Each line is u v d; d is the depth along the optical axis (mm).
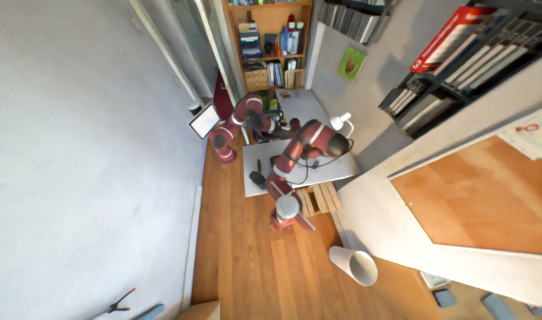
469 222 433
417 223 607
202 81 2746
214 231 1530
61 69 614
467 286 657
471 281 452
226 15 1292
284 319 1118
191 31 2455
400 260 745
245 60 1441
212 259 1377
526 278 336
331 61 1276
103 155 747
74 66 667
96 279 616
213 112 839
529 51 305
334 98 1353
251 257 1383
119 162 831
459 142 433
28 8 527
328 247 1416
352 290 1212
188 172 1596
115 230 741
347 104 1173
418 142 561
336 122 997
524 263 337
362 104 1001
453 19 397
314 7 1222
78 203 607
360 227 1085
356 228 1145
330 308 1149
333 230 1508
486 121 368
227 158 1159
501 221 363
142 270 845
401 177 657
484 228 399
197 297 1207
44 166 521
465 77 417
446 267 524
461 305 619
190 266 1290
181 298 1111
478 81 391
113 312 651
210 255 1397
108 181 751
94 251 631
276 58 1535
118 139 847
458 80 435
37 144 511
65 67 630
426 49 480
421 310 696
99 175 712
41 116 532
